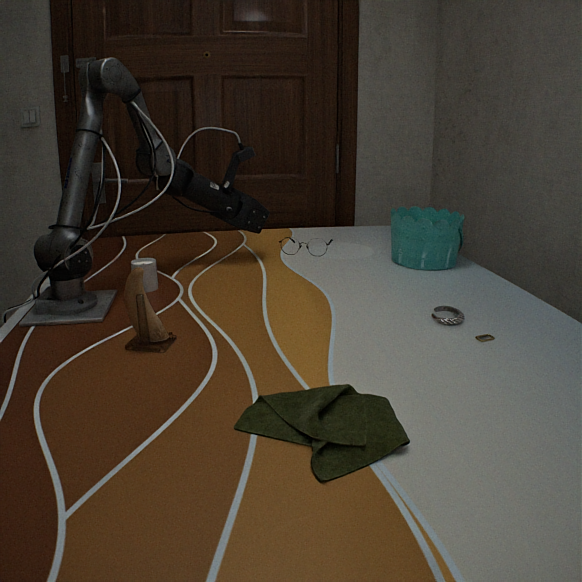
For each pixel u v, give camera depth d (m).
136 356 0.700
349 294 0.962
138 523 0.392
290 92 1.661
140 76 1.553
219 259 1.208
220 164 1.706
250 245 1.346
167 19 1.504
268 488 0.442
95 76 0.806
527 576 0.327
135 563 0.349
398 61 1.675
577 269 1.059
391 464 0.473
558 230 1.121
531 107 1.173
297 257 1.226
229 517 0.405
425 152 1.812
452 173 1.671
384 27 1.623
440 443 0.504
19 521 0.379
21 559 0.339
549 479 0.434
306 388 0.620
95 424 0.532
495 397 0.589
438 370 0.661
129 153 1.641
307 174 1.770
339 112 1.709
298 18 1.578
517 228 1.303
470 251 1.588
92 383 0.621
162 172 0.994
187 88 1.604
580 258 1.046
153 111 1.606
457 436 0.514
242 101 1.646
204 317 0.847
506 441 0.500
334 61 1.642
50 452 0.478
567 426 0.518
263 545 0.374
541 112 1.133
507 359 0.688
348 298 0.940
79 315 0.829
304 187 1.786
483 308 0.888
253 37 1.570
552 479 0.434
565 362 0.672
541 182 1.172
